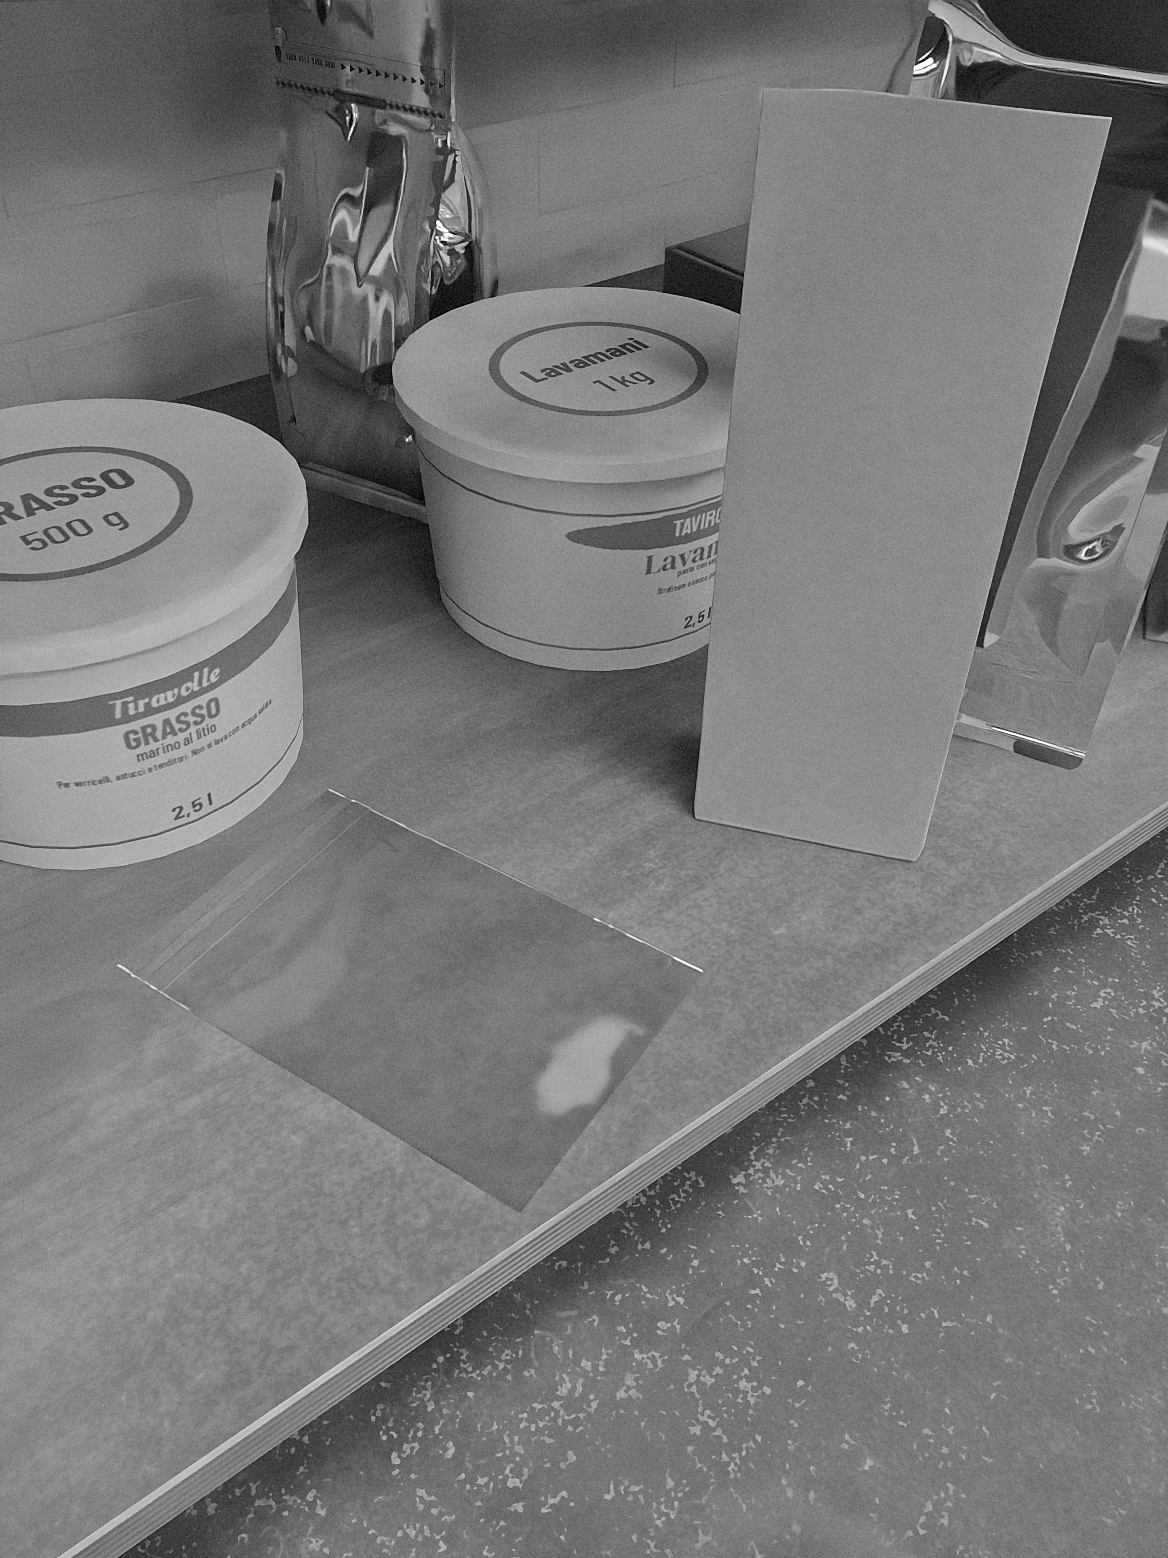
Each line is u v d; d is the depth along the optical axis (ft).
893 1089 2.278
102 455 1.866
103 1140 1.501
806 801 1.846
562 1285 2.003
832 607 1.677
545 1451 1.825
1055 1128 2.225
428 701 2.109
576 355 2.141
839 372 1.517
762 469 1.601
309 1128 1.516
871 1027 1.703
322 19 2.161
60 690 1.590
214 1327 1.341
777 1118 2.230
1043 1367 1.923
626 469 1.877
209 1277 1.380
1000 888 1.818
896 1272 2.028
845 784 1.817
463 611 2.213
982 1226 2.088
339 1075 1.571
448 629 2.258
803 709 1.771
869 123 1.380
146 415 1.961
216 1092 1.551
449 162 2.249
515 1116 1.532
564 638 2.125
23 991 1.659
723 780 1.865
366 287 2.300
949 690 1.698
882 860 1.856
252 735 1.821
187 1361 1.315
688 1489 1.791
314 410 2.482
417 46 2.100
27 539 1.697
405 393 2.024
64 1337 1.332
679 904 1.786
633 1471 1.807
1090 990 2.449
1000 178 1.369
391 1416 1.857
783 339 1.513
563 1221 1.447
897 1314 1.978
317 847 1.858
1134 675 2.189
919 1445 1.839
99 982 1.671
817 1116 2.235
